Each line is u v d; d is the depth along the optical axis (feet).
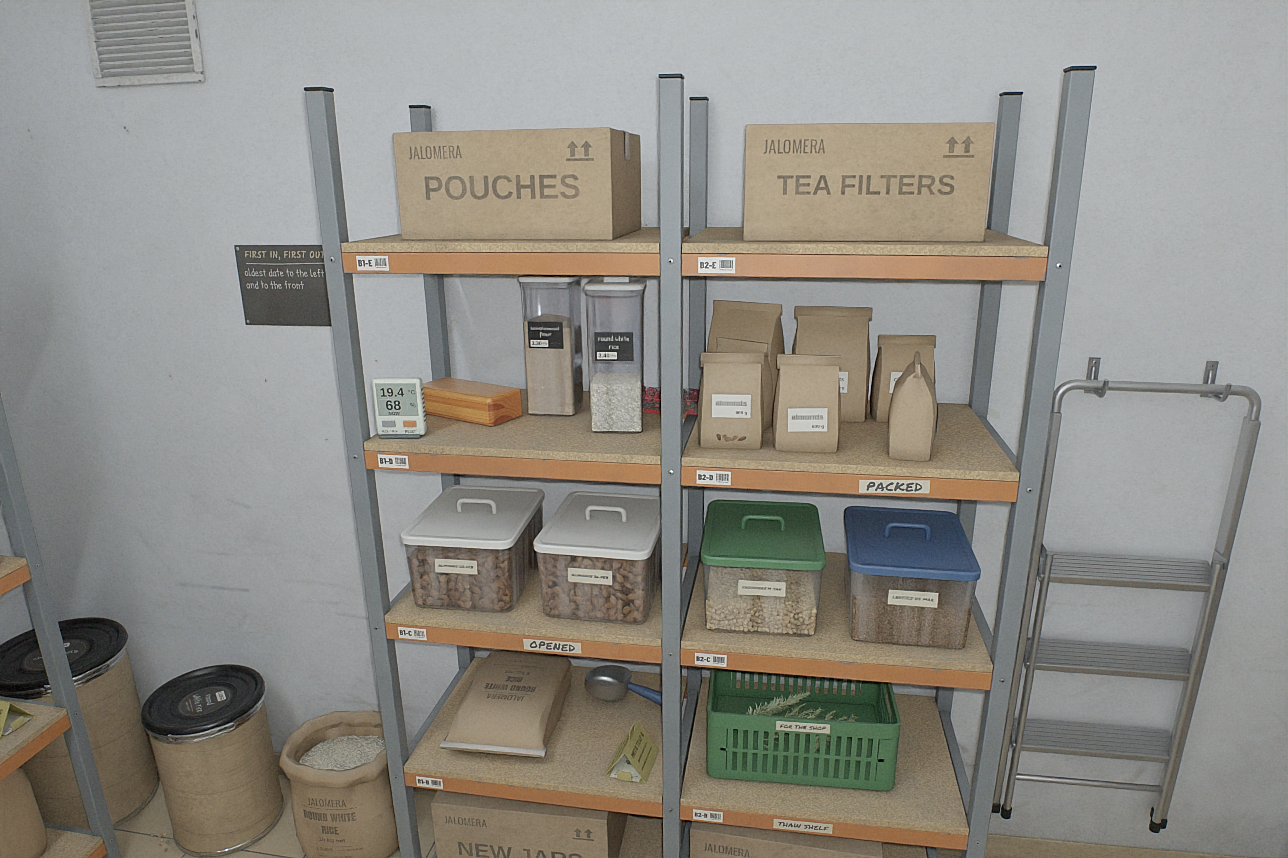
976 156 4.321
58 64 6.388
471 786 5.887
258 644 7.760
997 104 5.381
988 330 5.663
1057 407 5.708
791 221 4.528
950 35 5.308
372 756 7.249
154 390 7.124
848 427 5.413
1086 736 6.453
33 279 7.005
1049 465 5.808
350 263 4.864
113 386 7.185
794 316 6.015
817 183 4.448
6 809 6.313
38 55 6.394
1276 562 5.944
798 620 5.257
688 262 4.532
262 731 7.313
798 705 6.530
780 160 4.440
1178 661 6.129
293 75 6.105
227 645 7.830
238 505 7.328
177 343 6.946
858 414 5.501
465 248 4.720
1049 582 6.281
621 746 5.987
